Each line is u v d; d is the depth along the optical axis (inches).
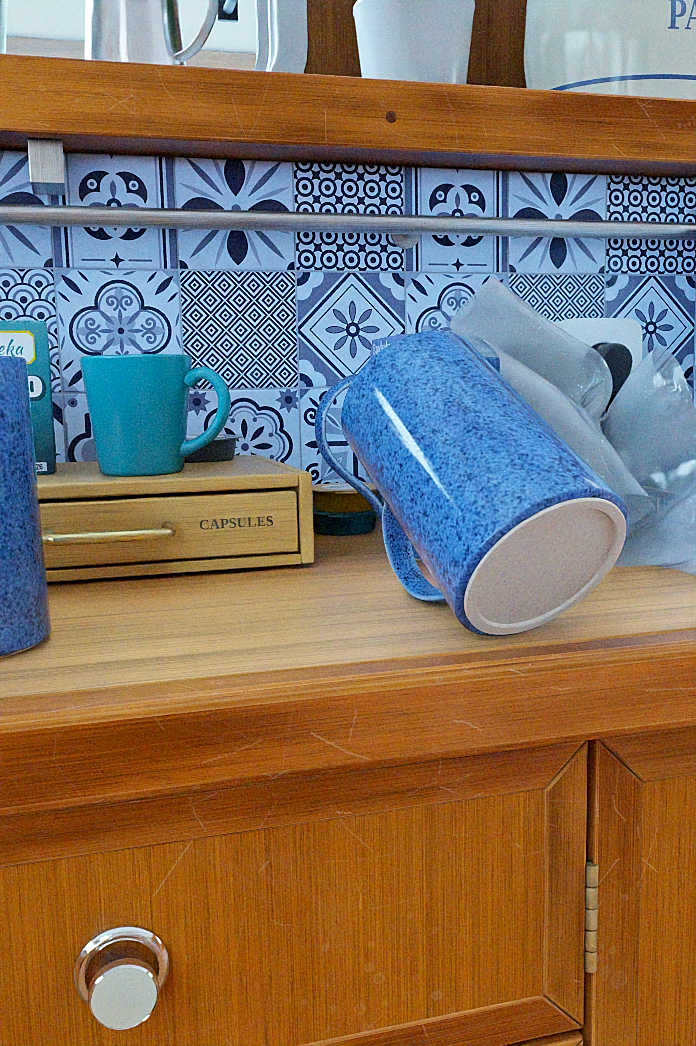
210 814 15.74
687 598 20.14
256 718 14.70
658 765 17.99
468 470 16.05
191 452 24.62
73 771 14.04
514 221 32.72
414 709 15.40
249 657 16.45
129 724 14.18
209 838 15.84
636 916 18.32
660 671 16.56
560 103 31.66
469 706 15.66
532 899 17.69
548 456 15.96
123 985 14.90
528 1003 17.91
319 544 28.03
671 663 16.60
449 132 30.77
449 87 30.58
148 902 15.70
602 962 18.25
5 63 27.06
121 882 15.53
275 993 16.53
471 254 34.23
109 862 15.43
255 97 29.01
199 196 31.45
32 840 15.00
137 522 23.03
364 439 18.30
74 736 13.98
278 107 29.23
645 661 16.46
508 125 31.27
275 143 29.41
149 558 23.22
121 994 14.90
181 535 23.35
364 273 33.28
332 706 15.01
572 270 35.37
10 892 15.06
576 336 34.03
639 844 18.11
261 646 17.13
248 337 32.49
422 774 16.69
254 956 16.34
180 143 29.07
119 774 14.24
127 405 23.43
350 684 15.10
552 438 16.57
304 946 16.56
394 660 16.26
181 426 24.38
